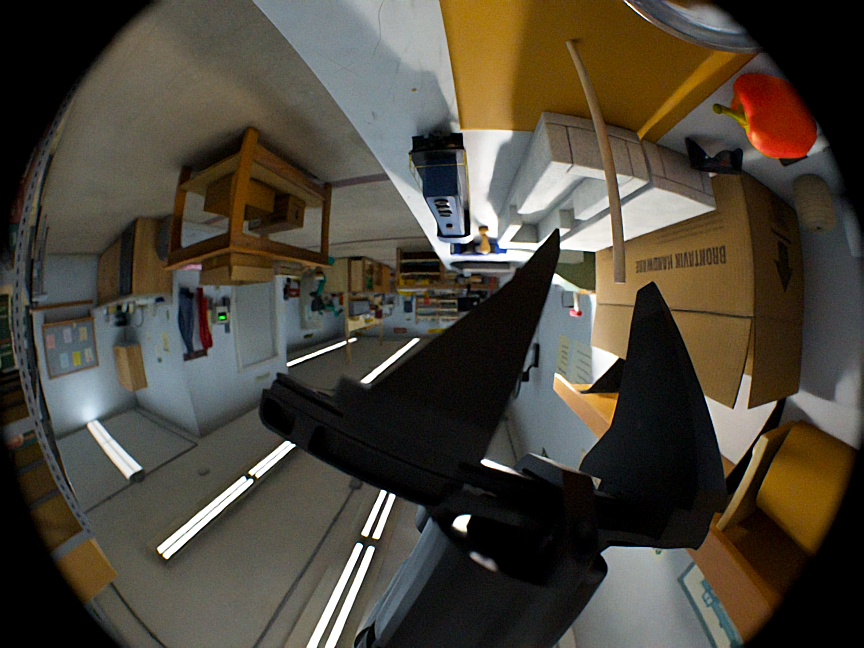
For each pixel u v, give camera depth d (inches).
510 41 4.22
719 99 2.59
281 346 168.21
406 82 6.56
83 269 57.10
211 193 47.79
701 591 5.13
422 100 7.71
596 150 7.60
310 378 207.06
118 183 30.62
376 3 2.81
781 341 5.88
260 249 52.02
